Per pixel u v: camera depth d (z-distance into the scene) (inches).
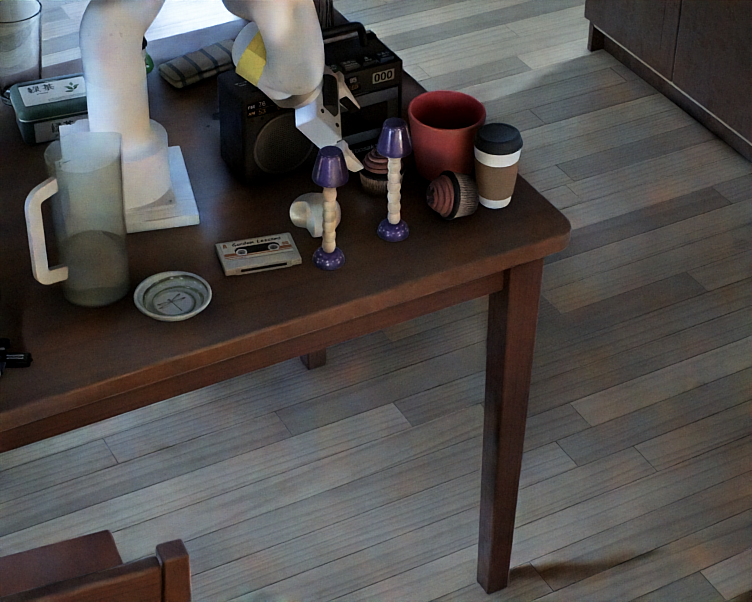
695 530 110.70
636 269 133.70
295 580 106.75
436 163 91.48
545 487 113.81
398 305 88.62
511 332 93.11
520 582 106.86
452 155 90.97
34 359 80.12
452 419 119.19
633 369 123.84
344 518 111.23
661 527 110.90
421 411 119.83
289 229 88.93
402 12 167.43
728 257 135.18
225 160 93.44
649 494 113.38
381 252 87.40
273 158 91.58
